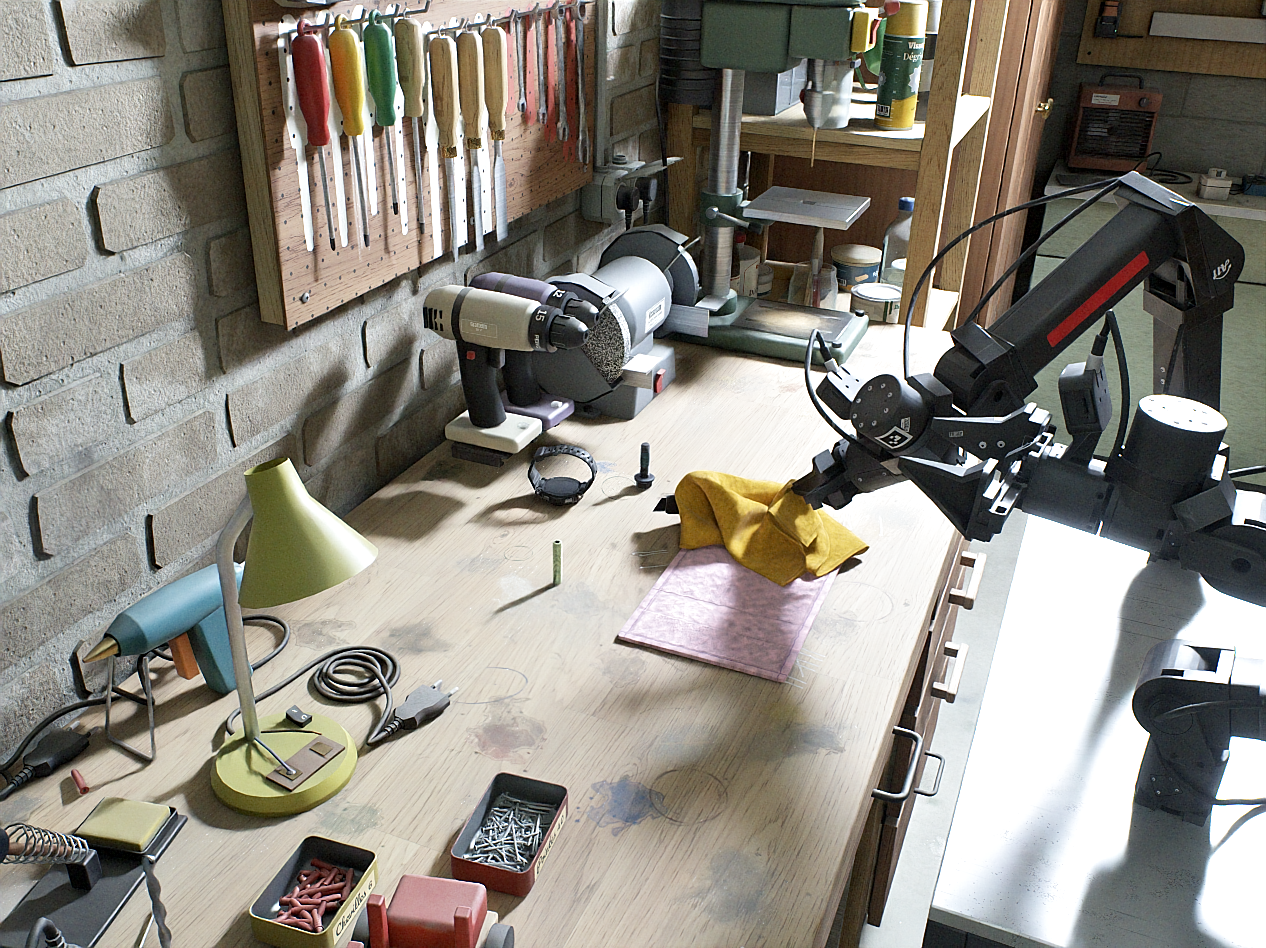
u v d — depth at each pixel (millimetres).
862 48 1613
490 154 1404
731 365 1766
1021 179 2666
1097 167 3271
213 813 897
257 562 792
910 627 1152
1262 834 929
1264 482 3282
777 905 833
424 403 1467
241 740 949
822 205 1751
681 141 2006
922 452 1090
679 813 912
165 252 1005
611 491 1390
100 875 826
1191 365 1169
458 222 1365
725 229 1818
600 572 1227
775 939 806
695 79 1711
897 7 1690
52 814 890
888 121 1909
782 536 1256
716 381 1707
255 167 1058
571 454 1331
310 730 936
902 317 1985
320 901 806
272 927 776
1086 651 1147
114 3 898
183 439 1068
